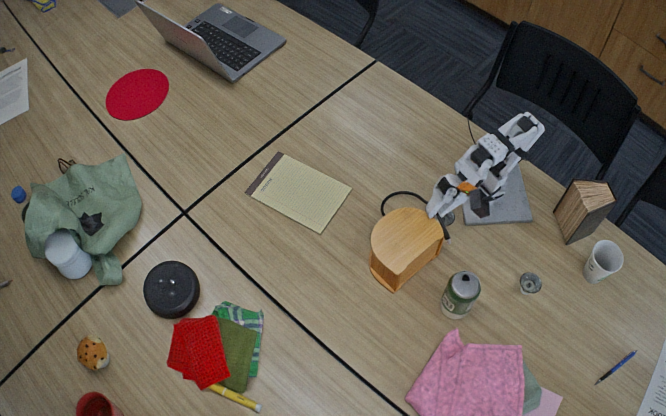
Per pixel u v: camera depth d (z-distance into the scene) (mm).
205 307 1074
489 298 1116
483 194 1004
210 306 1076
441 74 2513
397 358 1038
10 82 1418
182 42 1371
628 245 1199
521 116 1063
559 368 1031
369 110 1384
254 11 1596
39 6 1619
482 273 1147
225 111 1364
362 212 1218
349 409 976
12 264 1085
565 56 1436
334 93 1427
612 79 1348
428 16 2756
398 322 1080
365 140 1329
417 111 1390
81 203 1183
